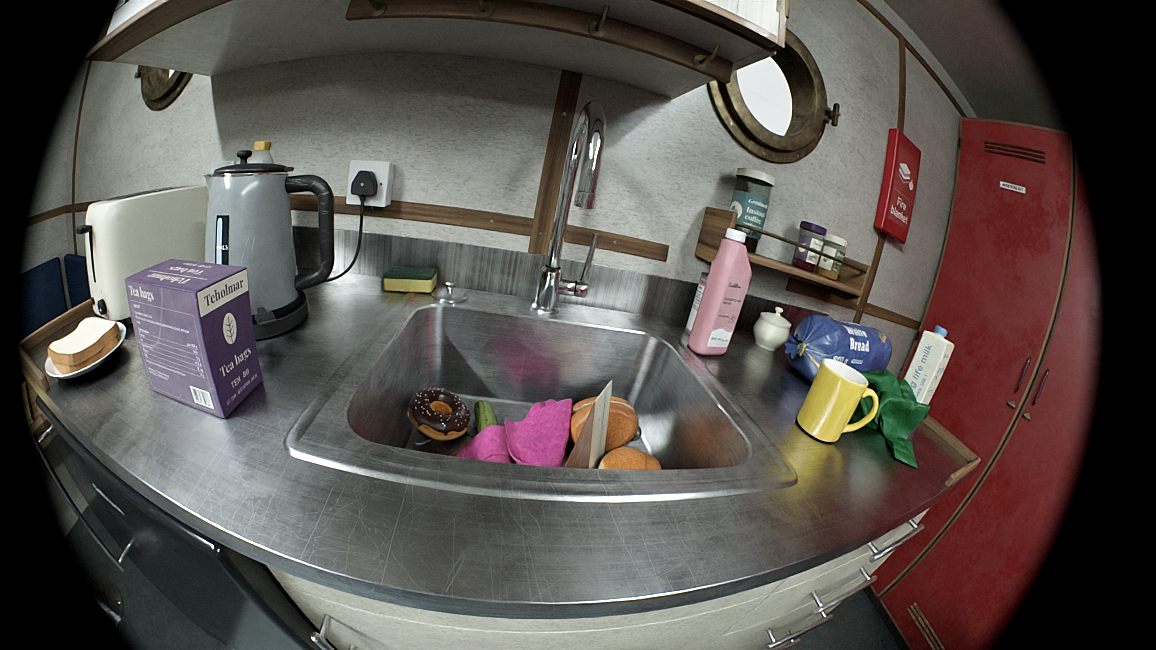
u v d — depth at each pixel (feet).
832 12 1.684
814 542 0.736
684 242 2.372
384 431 1.341
